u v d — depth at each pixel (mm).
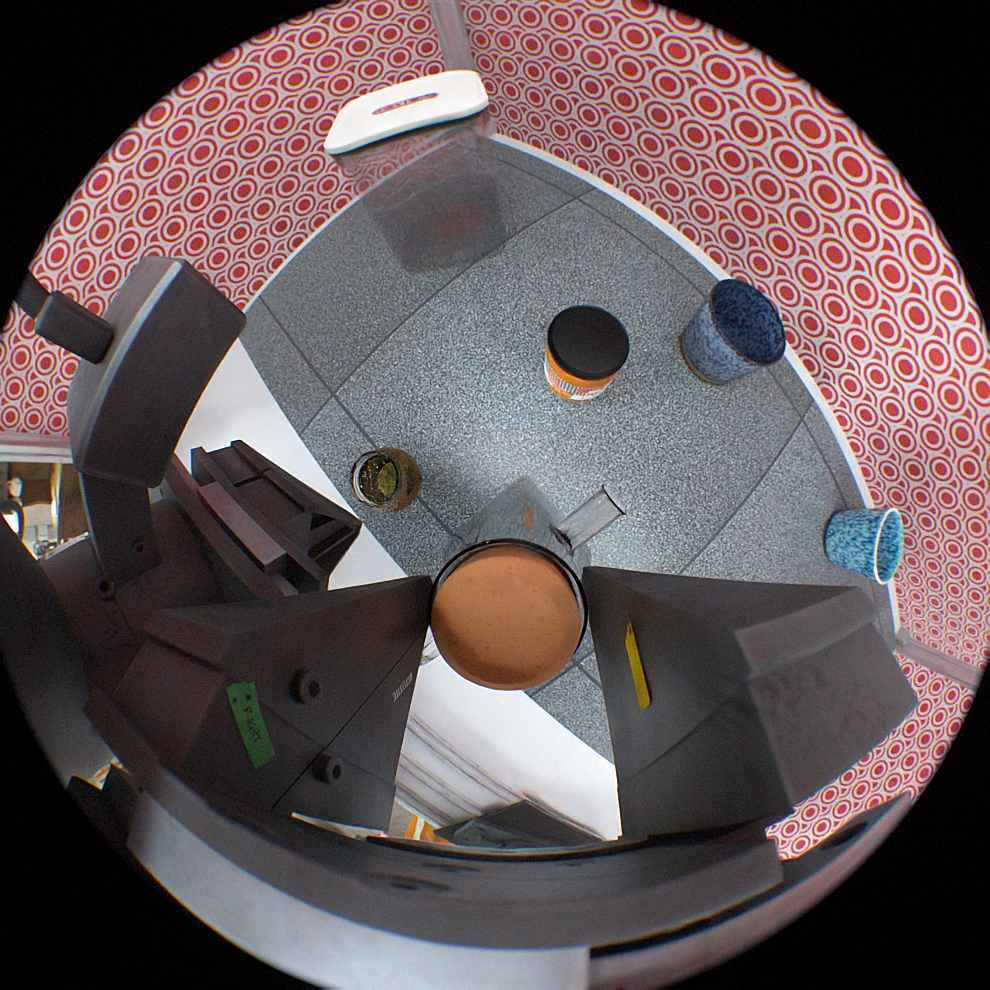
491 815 295
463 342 307
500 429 305
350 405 323
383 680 67
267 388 340
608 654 74
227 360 350
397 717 70
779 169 98
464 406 309
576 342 218
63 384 126
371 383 319
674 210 250
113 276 120
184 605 56
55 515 518
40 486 473
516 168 292
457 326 307
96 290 108
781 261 187
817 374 249
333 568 154
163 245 157
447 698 322
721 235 229
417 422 314
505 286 301
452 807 329
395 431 317
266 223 258
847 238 94
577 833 283
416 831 826
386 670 70
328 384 326
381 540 322
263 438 341
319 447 328
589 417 296
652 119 144
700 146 141
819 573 264
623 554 295
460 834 292
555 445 300
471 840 290
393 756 62
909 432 142
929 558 148
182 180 108
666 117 131
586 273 290
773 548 274
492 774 320
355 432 323
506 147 292
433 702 324
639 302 285
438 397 311
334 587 333
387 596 78
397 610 83
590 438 296
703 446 283
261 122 116
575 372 220
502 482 307
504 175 295
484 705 317
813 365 246
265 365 338
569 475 299
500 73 163
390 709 68
